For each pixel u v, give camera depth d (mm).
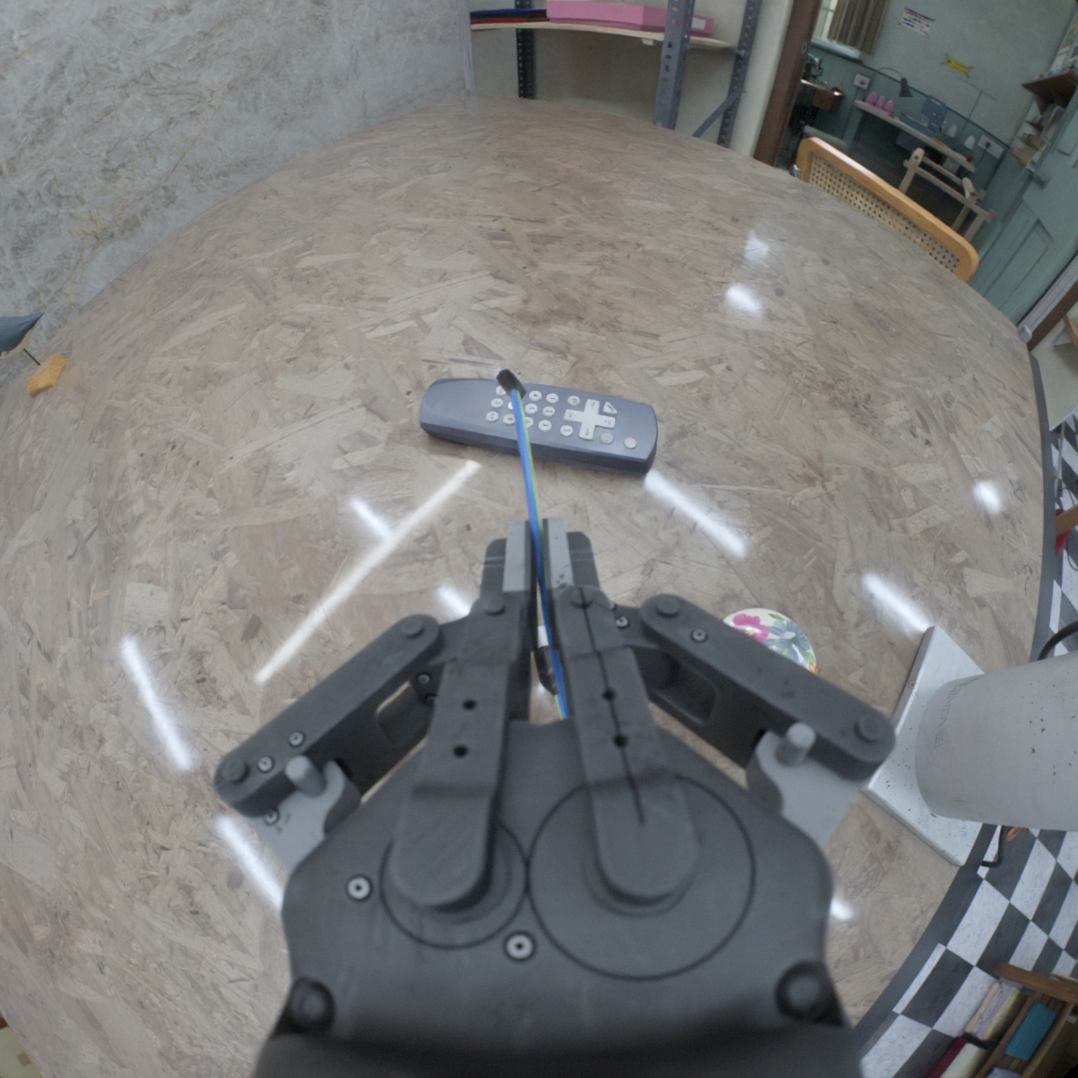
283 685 215
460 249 374
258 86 417
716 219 406
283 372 313
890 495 255
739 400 288
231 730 203
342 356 315
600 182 443
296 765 63
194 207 507
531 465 126
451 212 412
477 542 248
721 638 80
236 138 469
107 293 445
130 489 274
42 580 241
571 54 815
